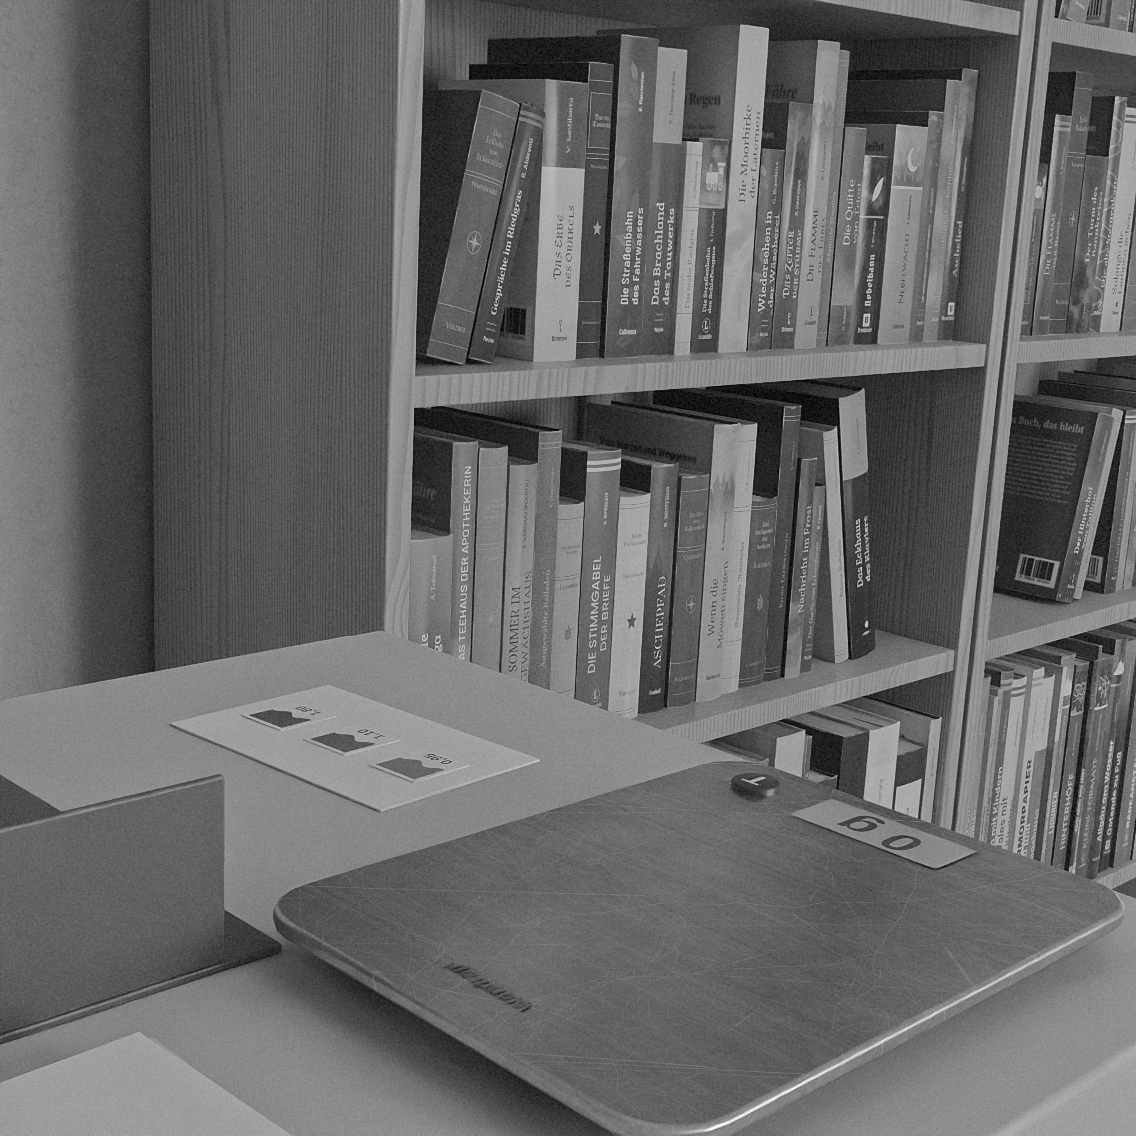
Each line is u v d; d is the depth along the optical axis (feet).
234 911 1.741
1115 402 6.607
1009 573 6.466
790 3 4.632
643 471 4.671
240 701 2.418
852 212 5.003
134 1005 1.538
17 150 4.207
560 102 4.133
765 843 1.834
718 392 5.271
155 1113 1.296
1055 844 6.518
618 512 4.588
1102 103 5.979
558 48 4.390
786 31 5.463
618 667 4.690
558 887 1.693
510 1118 1.384
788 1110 1.417
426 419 4.624
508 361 4.233
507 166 4.071
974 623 5.722
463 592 4.229
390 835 1.959
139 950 1.537
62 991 1.488
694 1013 1.450
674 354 4.592
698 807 1.930
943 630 5.690
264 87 3.970
